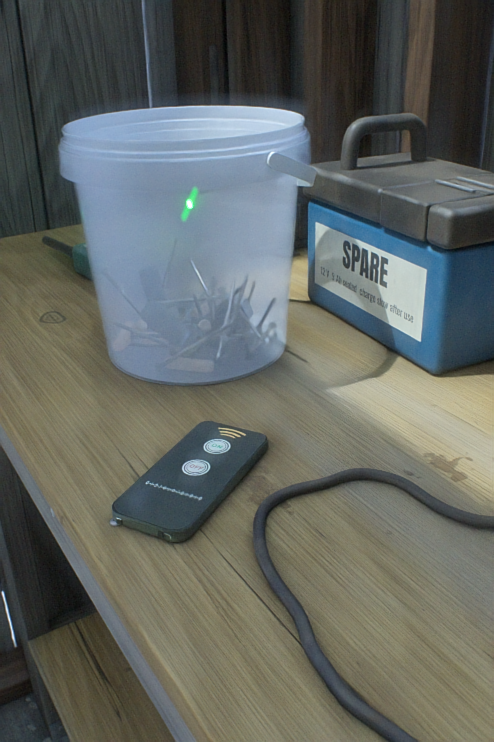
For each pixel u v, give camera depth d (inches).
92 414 20.99
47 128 41.65
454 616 13.67
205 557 15.38
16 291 30.53
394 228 22.26
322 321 26.69
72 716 39.26
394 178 23.78
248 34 40.57
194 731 12.20
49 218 43.73
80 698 40.32
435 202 20.88
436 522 16.19
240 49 40.69
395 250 22.66
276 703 12.06
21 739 48.86
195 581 14.74
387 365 23.31
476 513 16.43
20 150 41.31
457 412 20.52
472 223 20.36
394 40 35.19
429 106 29.94
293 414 20.68
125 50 42.32
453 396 21.36
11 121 40.46
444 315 21.50
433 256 21.09
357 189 23.56
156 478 17.39
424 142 26.04
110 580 14.86
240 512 16.73
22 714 50.67
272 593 14.38
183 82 43.92
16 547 41.33
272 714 11.87
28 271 32.86
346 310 26.05
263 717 11.82
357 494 17.22
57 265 33.52
